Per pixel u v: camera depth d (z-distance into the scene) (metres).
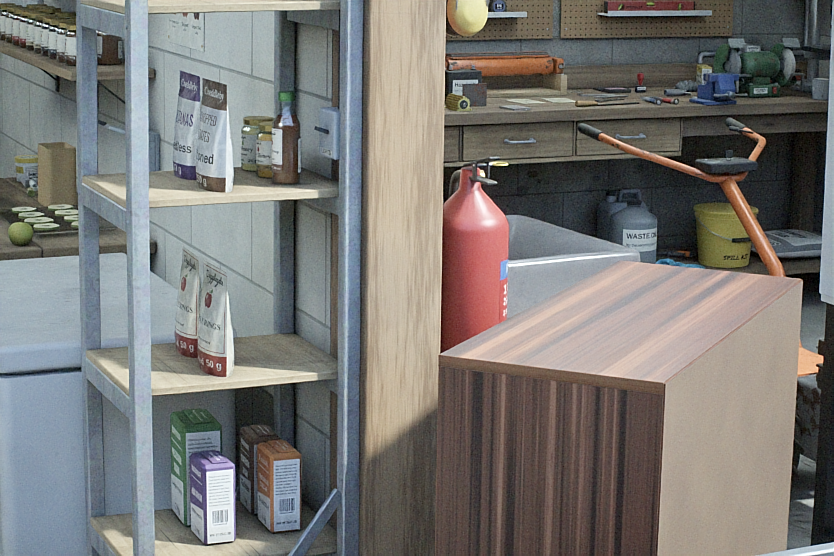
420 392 3.712
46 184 5.375
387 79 3.566
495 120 7.436
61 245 4.856
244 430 3.959
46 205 5.384
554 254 5.819
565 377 2.873
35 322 4.056
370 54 3.544
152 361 3.747
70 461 3.938
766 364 3.363
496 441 2.940
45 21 5.146
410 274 3.658
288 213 3.955
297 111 3.917
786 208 8.900
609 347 3.017
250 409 4.319
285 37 3.883
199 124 3.638
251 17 4.144
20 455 3.891
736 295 3.410
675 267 3.652
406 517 3.750
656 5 8.325
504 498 2.950
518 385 2.908
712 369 3.037
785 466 3.582
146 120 3.419
